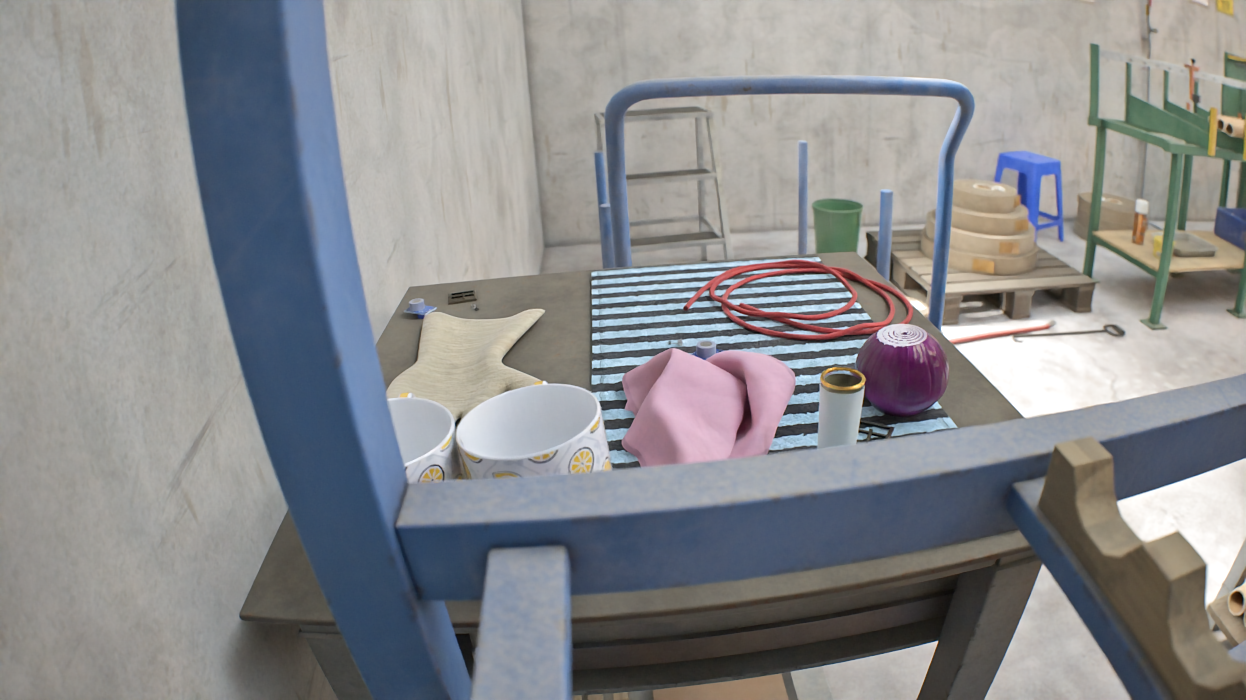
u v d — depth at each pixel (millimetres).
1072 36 3277
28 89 231
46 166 254
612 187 1057
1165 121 2240
